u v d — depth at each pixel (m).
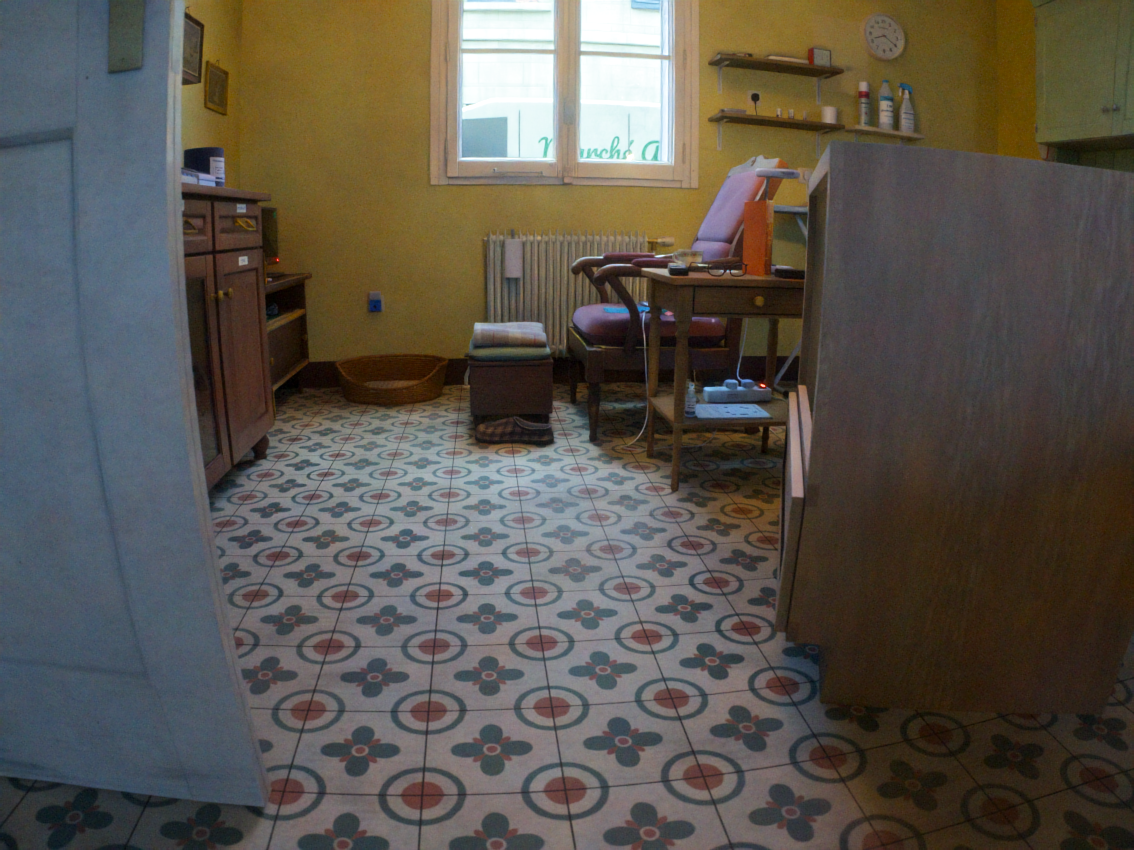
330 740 1.022
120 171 0.636
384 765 0.976
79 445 0.716
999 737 0.964
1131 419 0.861
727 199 2.739
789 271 1.994
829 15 3.204
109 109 0.617
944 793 0.865
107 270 0.660
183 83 2.041
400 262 3.330
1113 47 2.247
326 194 3.209
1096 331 0.853
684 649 1.298
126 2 0.586
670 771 0.974
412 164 3.218
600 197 3.347
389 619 1.392
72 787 0.825
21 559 0.736
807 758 0.982
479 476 2.230
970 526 0.976
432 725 1.076
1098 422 0.880
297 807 0.871
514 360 2.638
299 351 3.235
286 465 2.300
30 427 0.698
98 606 0.762
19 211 0.636
